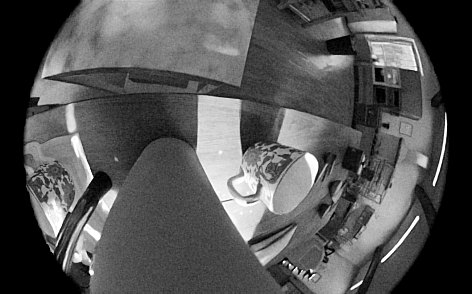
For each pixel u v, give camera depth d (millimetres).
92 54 71
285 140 248
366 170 1256
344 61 1793
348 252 2342
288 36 1036
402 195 1193
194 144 170
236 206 239
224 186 212
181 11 116
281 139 241
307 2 756
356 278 1237
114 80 541
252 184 160
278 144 166
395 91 1210
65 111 59
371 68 1637
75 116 73
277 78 1128
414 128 940
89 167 100
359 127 2372
